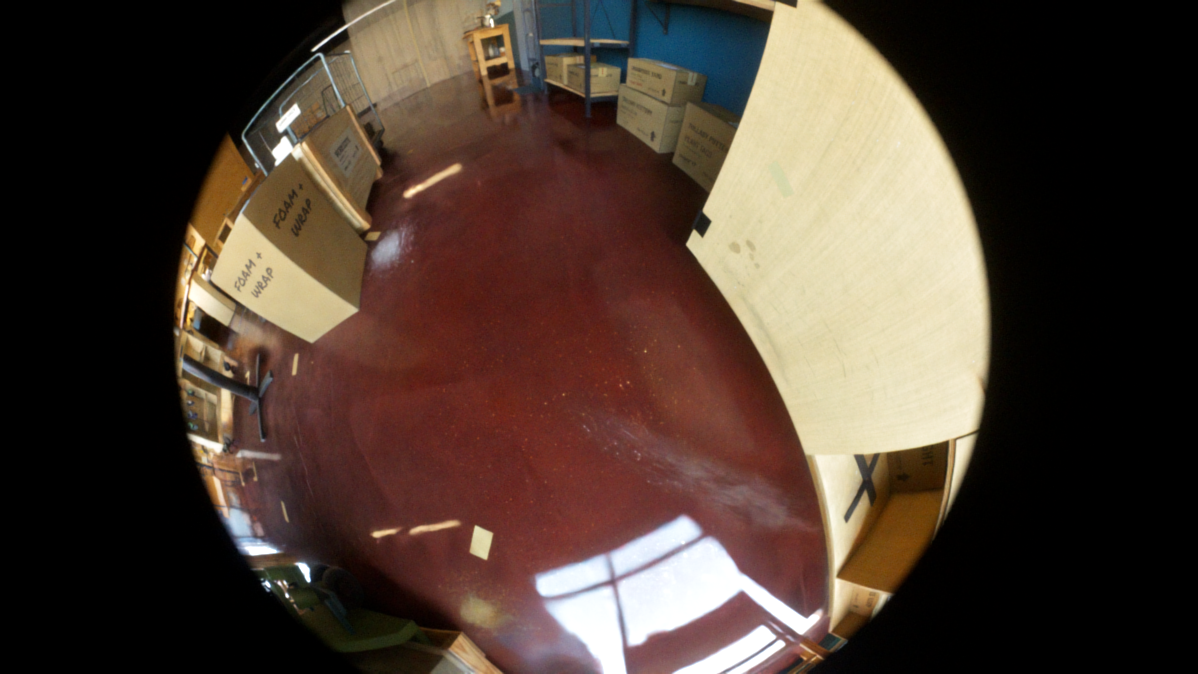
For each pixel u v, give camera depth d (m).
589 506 0.467
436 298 0.666
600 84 0.962
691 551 0.406
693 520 0.440
